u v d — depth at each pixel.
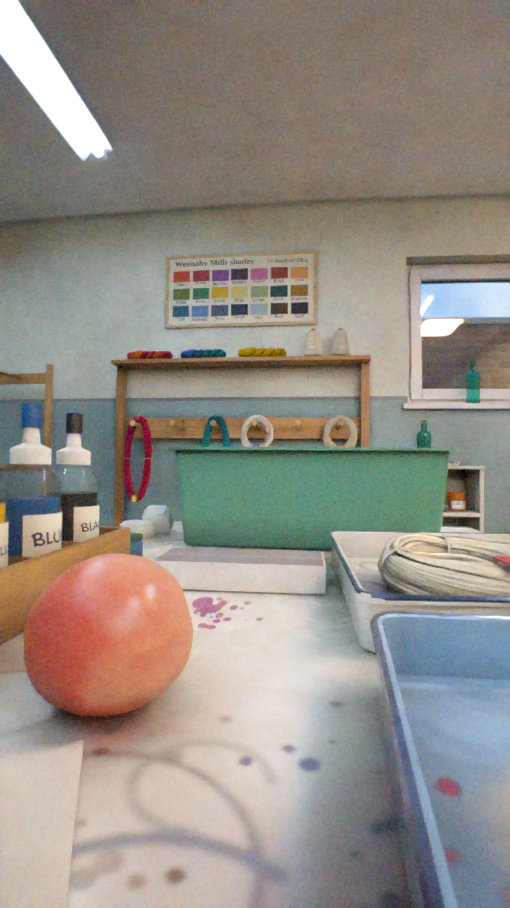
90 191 2.644
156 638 0.208
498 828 0.148
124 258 2.875
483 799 0.162
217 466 0.702
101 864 0.138
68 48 1.689
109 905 0.124
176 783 0.177
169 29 1.617
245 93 1.920
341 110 2.008
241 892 0.129
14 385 2.935
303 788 0.175
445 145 2.217
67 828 0.150
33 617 0.211
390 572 0.429
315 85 1.871
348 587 0.393
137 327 2.850
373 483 0.668
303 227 2.749
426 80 1.828
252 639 0.331
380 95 1.916
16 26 1.511
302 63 1.763
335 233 2.726
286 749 0.200
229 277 2.779
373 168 2.414
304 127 2.120
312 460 0.680
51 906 0.121
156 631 0.209
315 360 2.570
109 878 0.133
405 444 2.641
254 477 0.694
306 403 2.714
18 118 2.052
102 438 2.853
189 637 0.226
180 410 2.801
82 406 2.876
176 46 1.689
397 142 2.207
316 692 0.253
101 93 1.916
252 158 2.350
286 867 0.138
